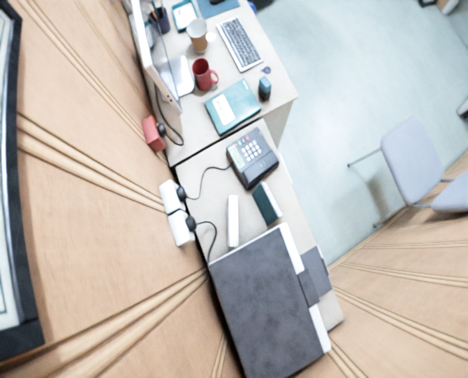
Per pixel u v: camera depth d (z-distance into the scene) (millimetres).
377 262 1083
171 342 377
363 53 1848
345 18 1934
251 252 679
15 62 179
